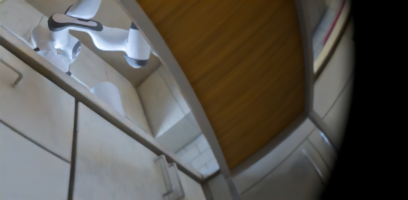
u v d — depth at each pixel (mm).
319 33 501
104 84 803
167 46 304
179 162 586
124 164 442
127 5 294
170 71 317
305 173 211
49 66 554
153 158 542
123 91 1599
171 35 315
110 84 803
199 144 1173
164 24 311
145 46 824
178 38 313
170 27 310
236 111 331
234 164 389
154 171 488
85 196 311
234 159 382
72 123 457
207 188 575
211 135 346
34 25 1515
